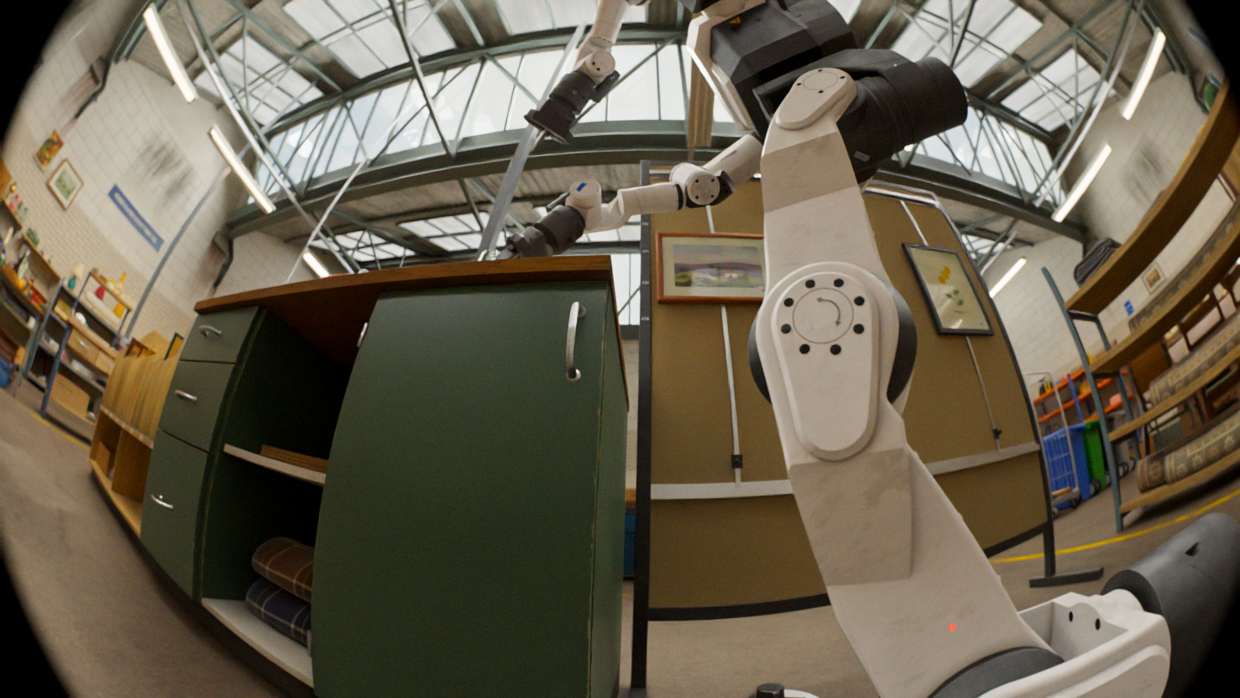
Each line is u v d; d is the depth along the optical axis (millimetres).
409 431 513
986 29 2216
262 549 524
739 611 821
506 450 497
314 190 3926
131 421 575
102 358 939
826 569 214
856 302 238
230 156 2417
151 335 1030
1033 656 86
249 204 4133
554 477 478
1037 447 891
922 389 1076
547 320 593
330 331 797
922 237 1406
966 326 1155
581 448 495
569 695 338
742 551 901
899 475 192
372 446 502
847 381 223
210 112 2941
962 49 2812
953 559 167
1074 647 84
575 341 572
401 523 447
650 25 3862
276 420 715
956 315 1181
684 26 3838
